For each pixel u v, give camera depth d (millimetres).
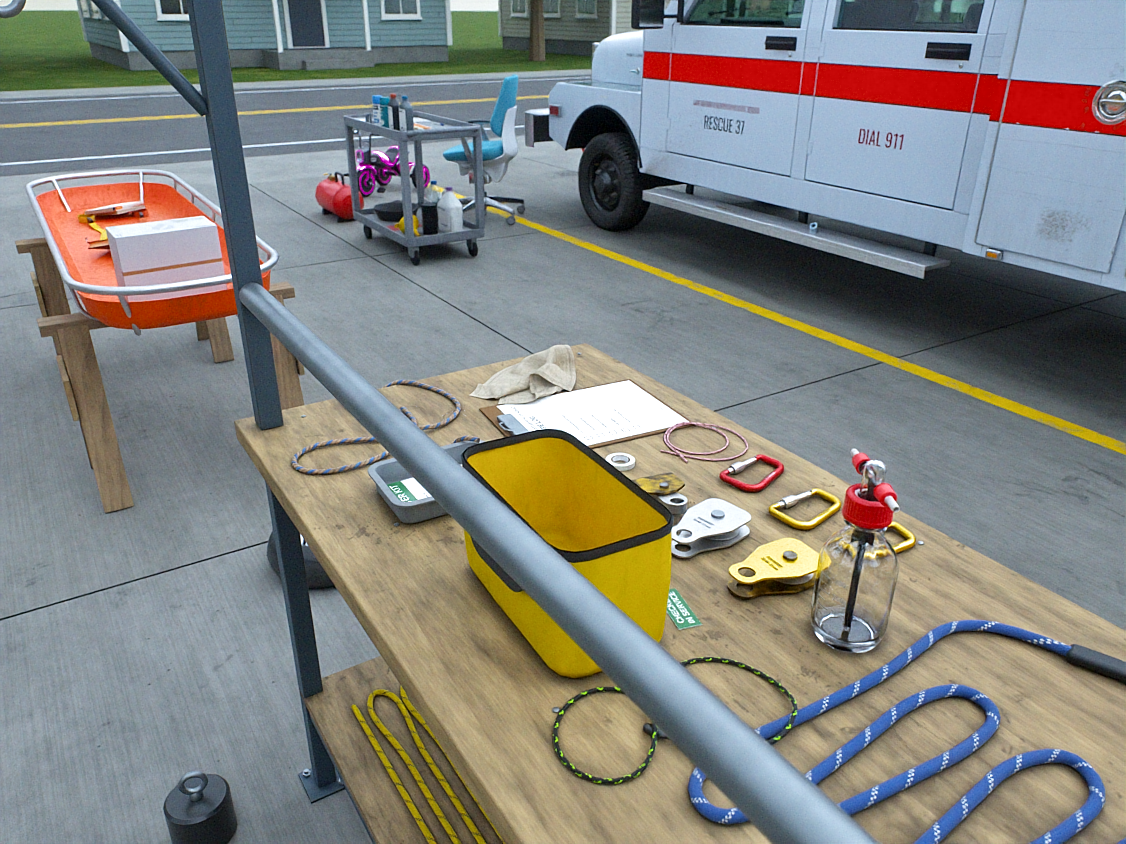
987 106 3852
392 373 4000
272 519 1606
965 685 945
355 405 999
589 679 952
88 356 2795
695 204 5390
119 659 2247
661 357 4194
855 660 981
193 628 2360
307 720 1792
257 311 1315
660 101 5682
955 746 854
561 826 781
